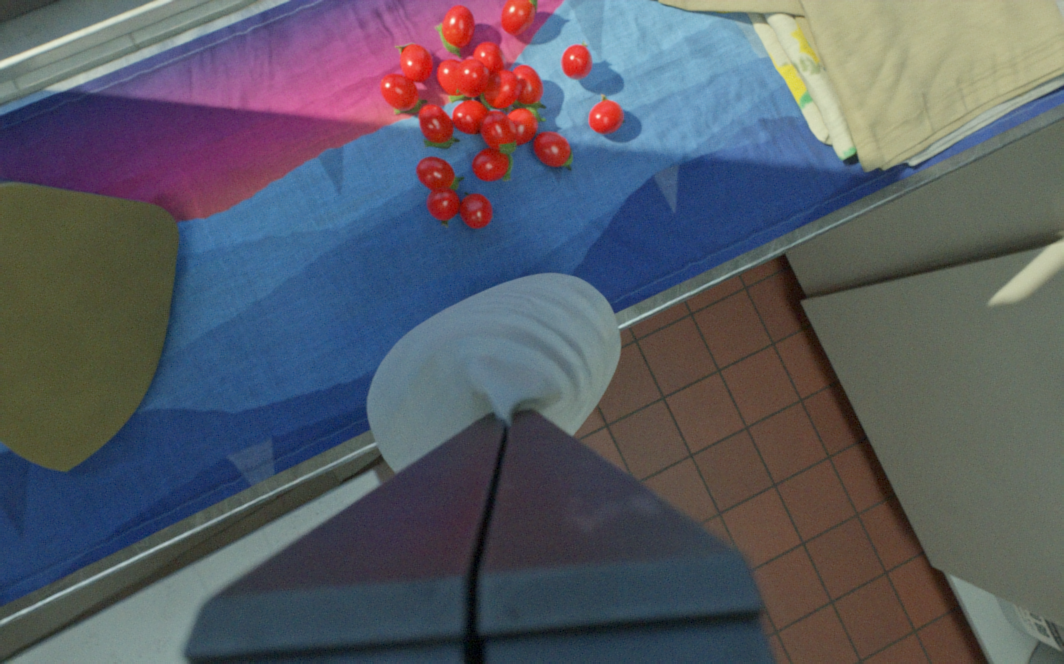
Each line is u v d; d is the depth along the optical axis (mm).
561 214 355
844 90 345
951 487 1037
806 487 1314
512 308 205
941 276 845
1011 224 727
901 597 1308
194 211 343
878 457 1221
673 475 1298
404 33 358
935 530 1143
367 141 352
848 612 1298
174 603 336
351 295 344
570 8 365
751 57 370
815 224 366
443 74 337
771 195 364
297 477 336
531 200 354
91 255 279
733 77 369
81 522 326
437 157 337
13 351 261
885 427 1148
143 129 345
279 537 343
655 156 361
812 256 1158
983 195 746
